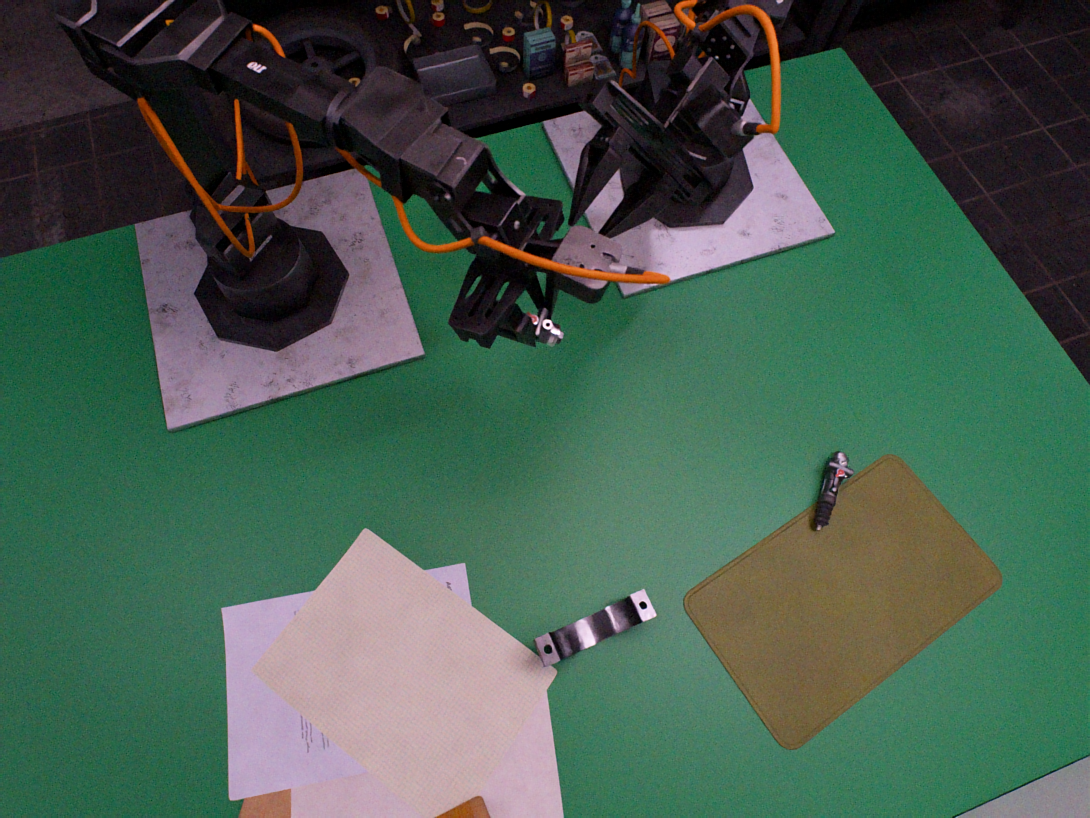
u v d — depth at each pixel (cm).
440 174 47.1
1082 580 82.4
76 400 88.9
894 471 87.2
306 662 76.6
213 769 72.7
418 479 85.7
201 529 82.7
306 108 49.4
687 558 82.5
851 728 75.5
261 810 70.9
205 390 88.5
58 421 87.7
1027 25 224.2
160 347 90.8
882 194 105.0
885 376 92.7
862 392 91.7
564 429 88.7
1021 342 95.2
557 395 90.6
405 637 78.1
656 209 62.0
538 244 52.1
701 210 100.4
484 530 83.3
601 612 78.9
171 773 72.4
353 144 50.8
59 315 93.8
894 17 224.3
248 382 89.1
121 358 91.4
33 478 84.7
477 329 54.9
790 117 110.8
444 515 83.9
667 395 90.9
